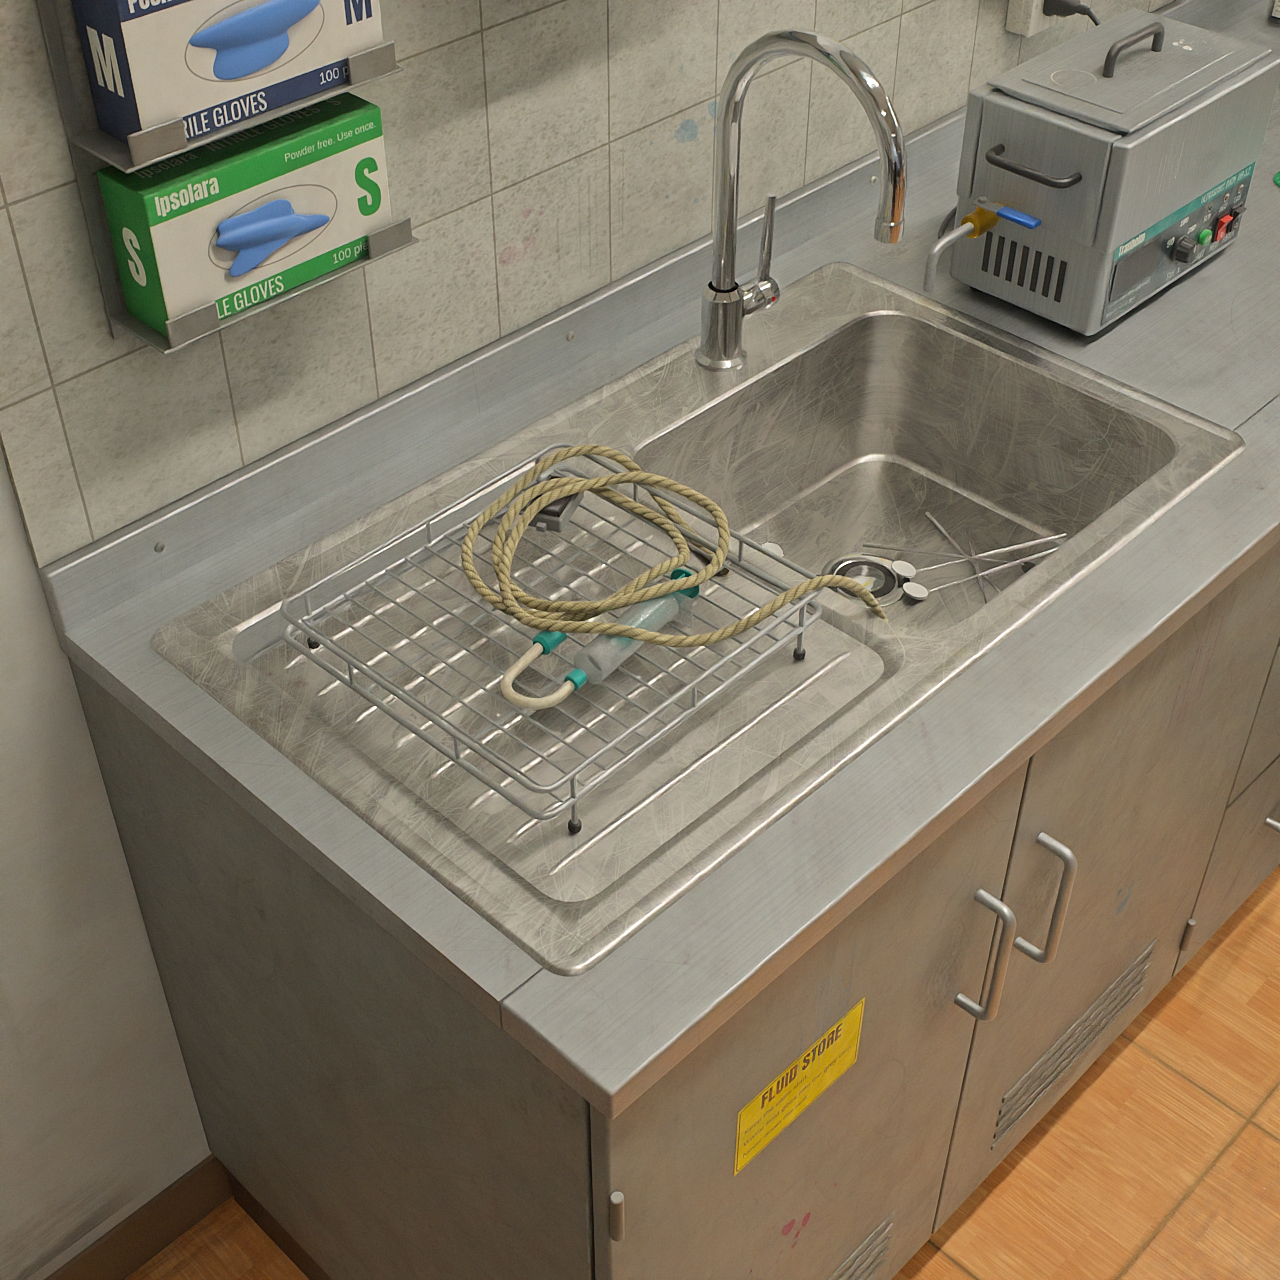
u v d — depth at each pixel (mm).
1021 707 1359
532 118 1559
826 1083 1394
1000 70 2087
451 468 1600
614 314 1753
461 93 1484
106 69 1189
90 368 1341
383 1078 1399
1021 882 1519
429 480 1586
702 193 1784
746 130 1788
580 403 1682
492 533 1537
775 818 1265
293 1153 1702
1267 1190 2021
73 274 1291
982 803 1356
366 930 1268
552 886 1225
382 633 1434
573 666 1349
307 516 1550
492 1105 1254
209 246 1281
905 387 1861
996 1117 1825
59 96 1212
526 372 1696
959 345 1788
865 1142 1541
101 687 1439
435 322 1590
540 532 1538
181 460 1449
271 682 1387
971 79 2050
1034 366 1735
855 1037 1394
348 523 1542
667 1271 1333
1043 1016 1775
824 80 1845
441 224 1539
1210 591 1491
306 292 1462
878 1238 1709
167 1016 1789
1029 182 1713
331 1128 1569
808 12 1772
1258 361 1745
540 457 1526
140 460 1418
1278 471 1600
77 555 1410
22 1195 1754
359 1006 1358
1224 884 2088
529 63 1525
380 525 1536
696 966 1166
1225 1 2400
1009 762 1328
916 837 1261
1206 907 2076
